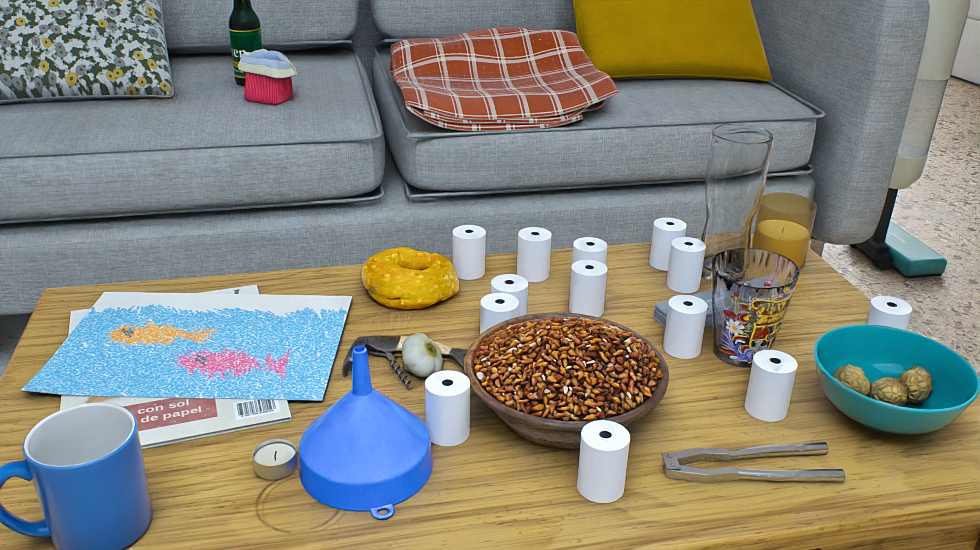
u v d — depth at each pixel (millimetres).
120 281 1542
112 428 728
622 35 1797
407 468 755
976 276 2071
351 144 1545
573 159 1624
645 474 799
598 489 758
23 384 903
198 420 848
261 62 1626
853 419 841
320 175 1544
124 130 1523
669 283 1108
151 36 1668
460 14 1976
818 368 858
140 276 1545
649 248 1209
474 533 731
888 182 1758
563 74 1724
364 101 1734
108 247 1510
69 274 1518
